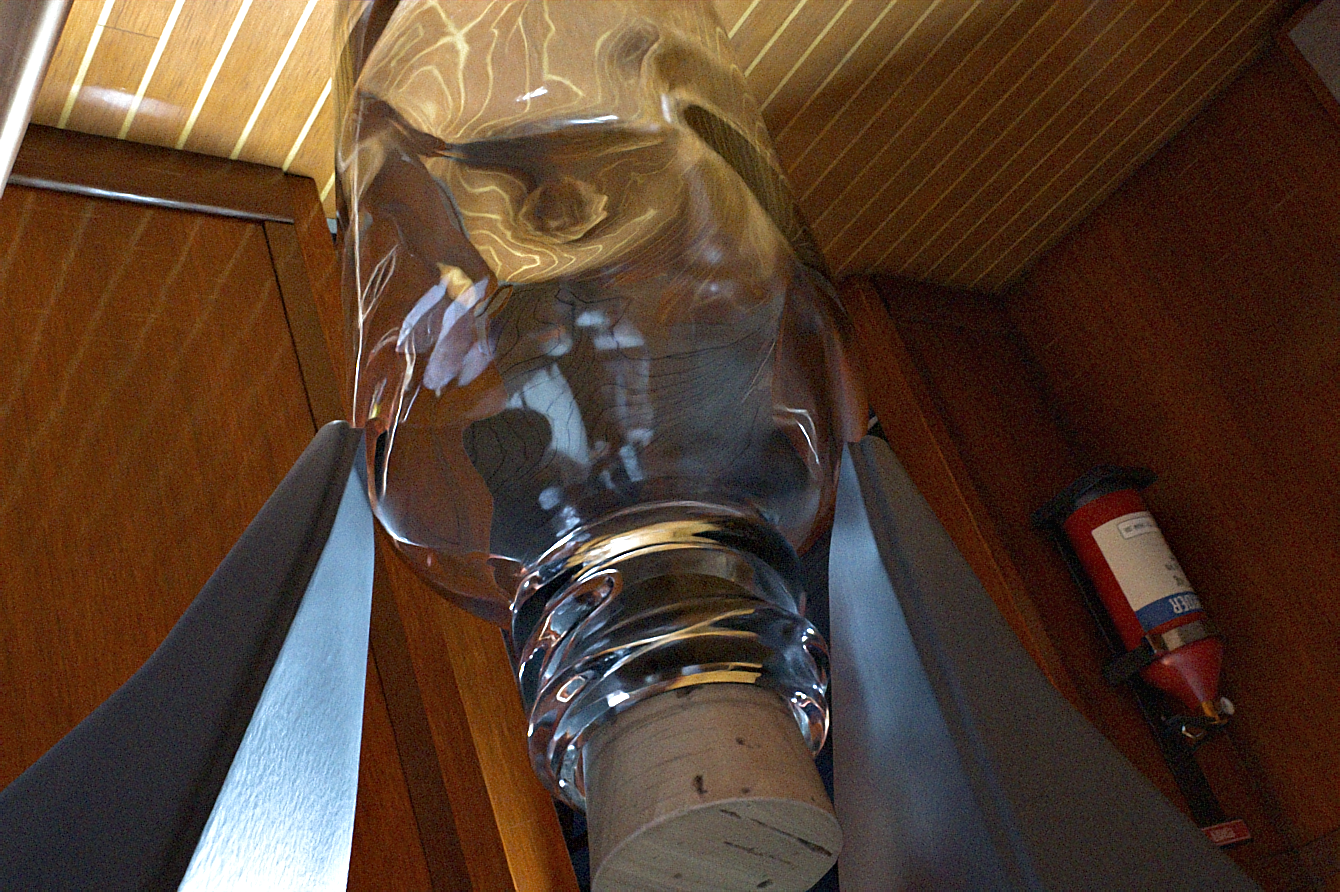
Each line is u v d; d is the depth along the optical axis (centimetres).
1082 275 215.2
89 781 6.8
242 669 7.6
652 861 8.1
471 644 138.5
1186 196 202.4
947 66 173.3
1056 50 178.1
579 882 469.7
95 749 7.0
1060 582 191.3
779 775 8.0
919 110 178.9
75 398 120.9
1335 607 183.4
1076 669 181.0
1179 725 175.8
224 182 143.8
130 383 124.9
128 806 6.7
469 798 119.5
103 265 130.7
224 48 134.2
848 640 9.9
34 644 106.6
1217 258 198.3
